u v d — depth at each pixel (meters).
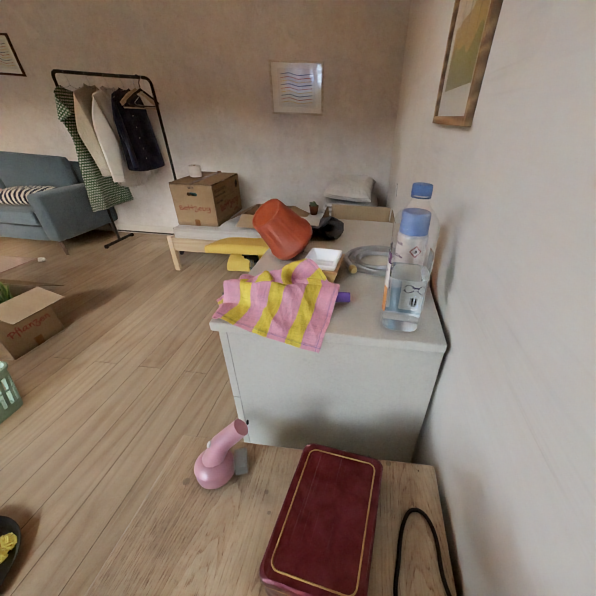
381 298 0.714
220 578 0.437
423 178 1.092
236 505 0.516
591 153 0.266
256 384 0.709
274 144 3.057
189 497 0.525
